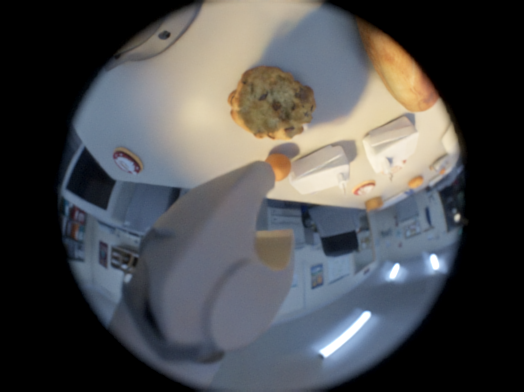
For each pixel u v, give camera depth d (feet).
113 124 0.253
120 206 1.375
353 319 3.337
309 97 0.301
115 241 3.663
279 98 0.300
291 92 0.284
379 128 0.393
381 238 12.146
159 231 0.180
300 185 0.747
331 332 3.017
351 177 0.907
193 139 0.542
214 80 0.290
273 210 5.913
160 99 0.289
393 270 6.314
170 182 0.911
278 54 0.212
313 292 6.816
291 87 0.275
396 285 3.951
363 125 0.428
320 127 0.497
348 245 3.393
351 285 7.953
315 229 8.306
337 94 0.322
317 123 0.478
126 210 1.788
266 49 0.196
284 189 1.113
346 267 8.608
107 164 0.483
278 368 1.308
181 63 0.187
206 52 0.179
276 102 0.318
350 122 0.434
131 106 0.241
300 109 0.328
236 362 1.641
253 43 0.174
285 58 0.225
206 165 0.755
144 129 0.391
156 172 0.752
